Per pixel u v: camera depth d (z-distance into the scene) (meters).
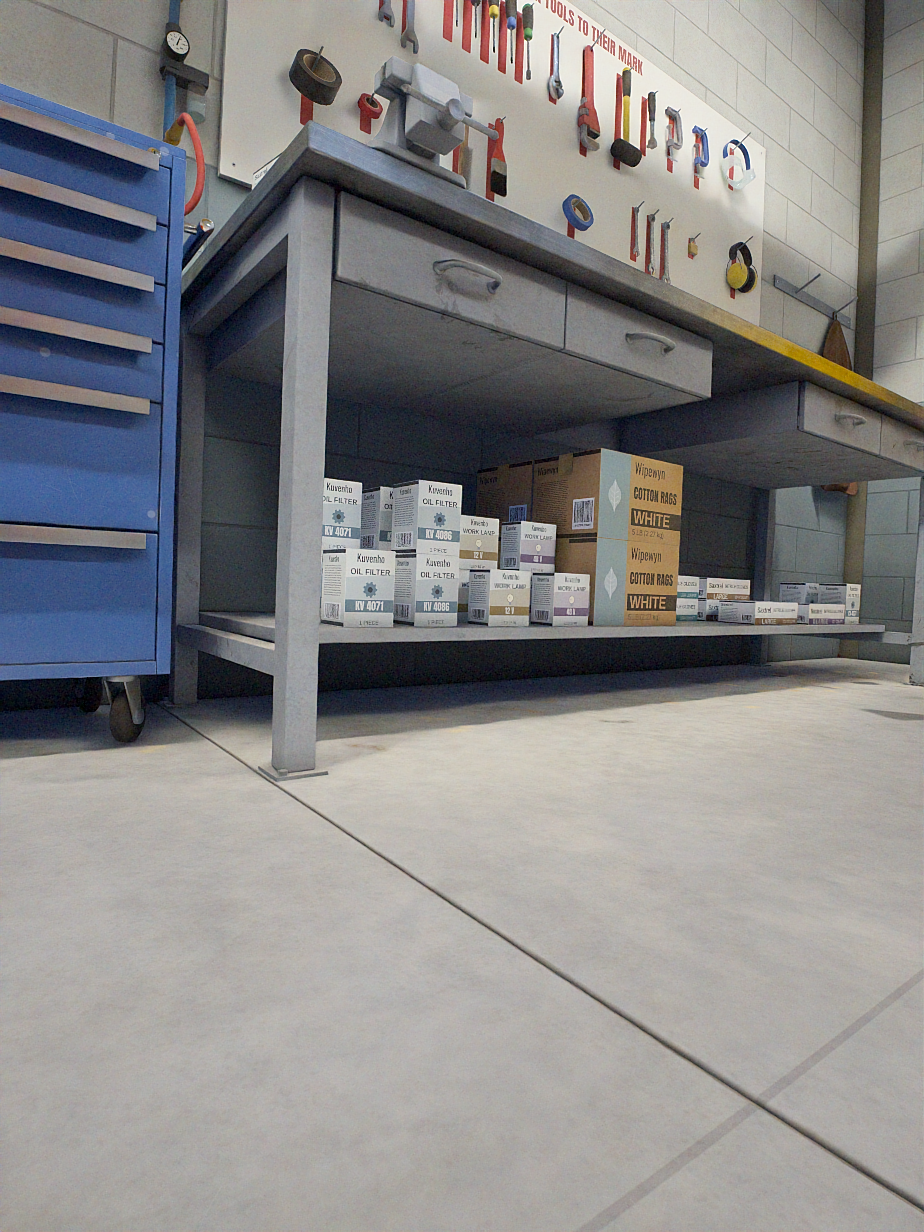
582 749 1.257
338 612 1.250
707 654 2.786
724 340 1.549
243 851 0.726
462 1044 0.432
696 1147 0.354
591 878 0.693
